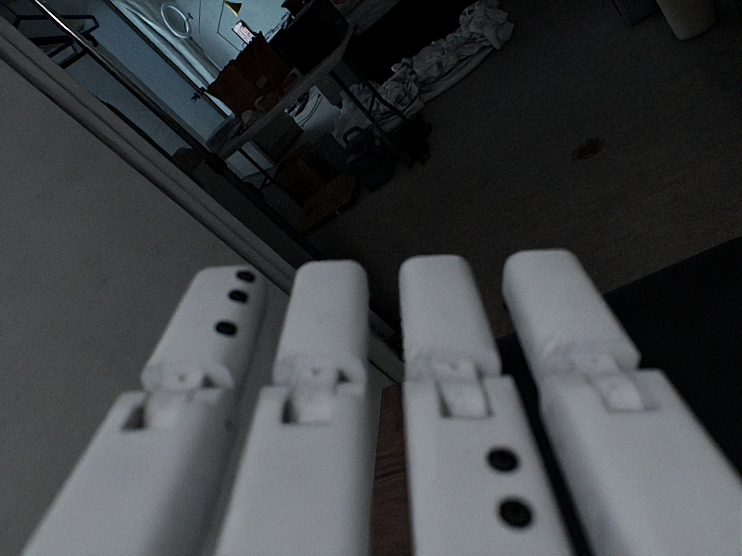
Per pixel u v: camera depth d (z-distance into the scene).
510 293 0.094
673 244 1.417
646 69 2.015
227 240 0.998
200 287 0.094
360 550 0.051
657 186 1.591
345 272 0.095
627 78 2.062
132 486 0.057
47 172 0.722
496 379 0.071
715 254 0.368
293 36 2.539
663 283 0.380
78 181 0.756
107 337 0.677
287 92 2.704
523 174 2.123
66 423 0.588
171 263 0.821
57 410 0.587
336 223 3.141
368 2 3.943
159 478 0.058
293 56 2.610
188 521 0.058
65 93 0.852
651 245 1.464
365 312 0.089
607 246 1.572
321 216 3.252
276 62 3.058
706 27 1.906
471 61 3.239
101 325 0.678
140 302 0.742
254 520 0.052
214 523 0.672
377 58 4.142
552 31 2.815
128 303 0.725
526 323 0.084
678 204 1.492
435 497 0.054
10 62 0.799
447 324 0.080
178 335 0.082
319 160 3.804
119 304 0.713
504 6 3.605
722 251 0.365
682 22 1.912
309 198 3.643
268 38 5.869
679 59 1.916
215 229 0.986
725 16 1.895
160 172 0.940
